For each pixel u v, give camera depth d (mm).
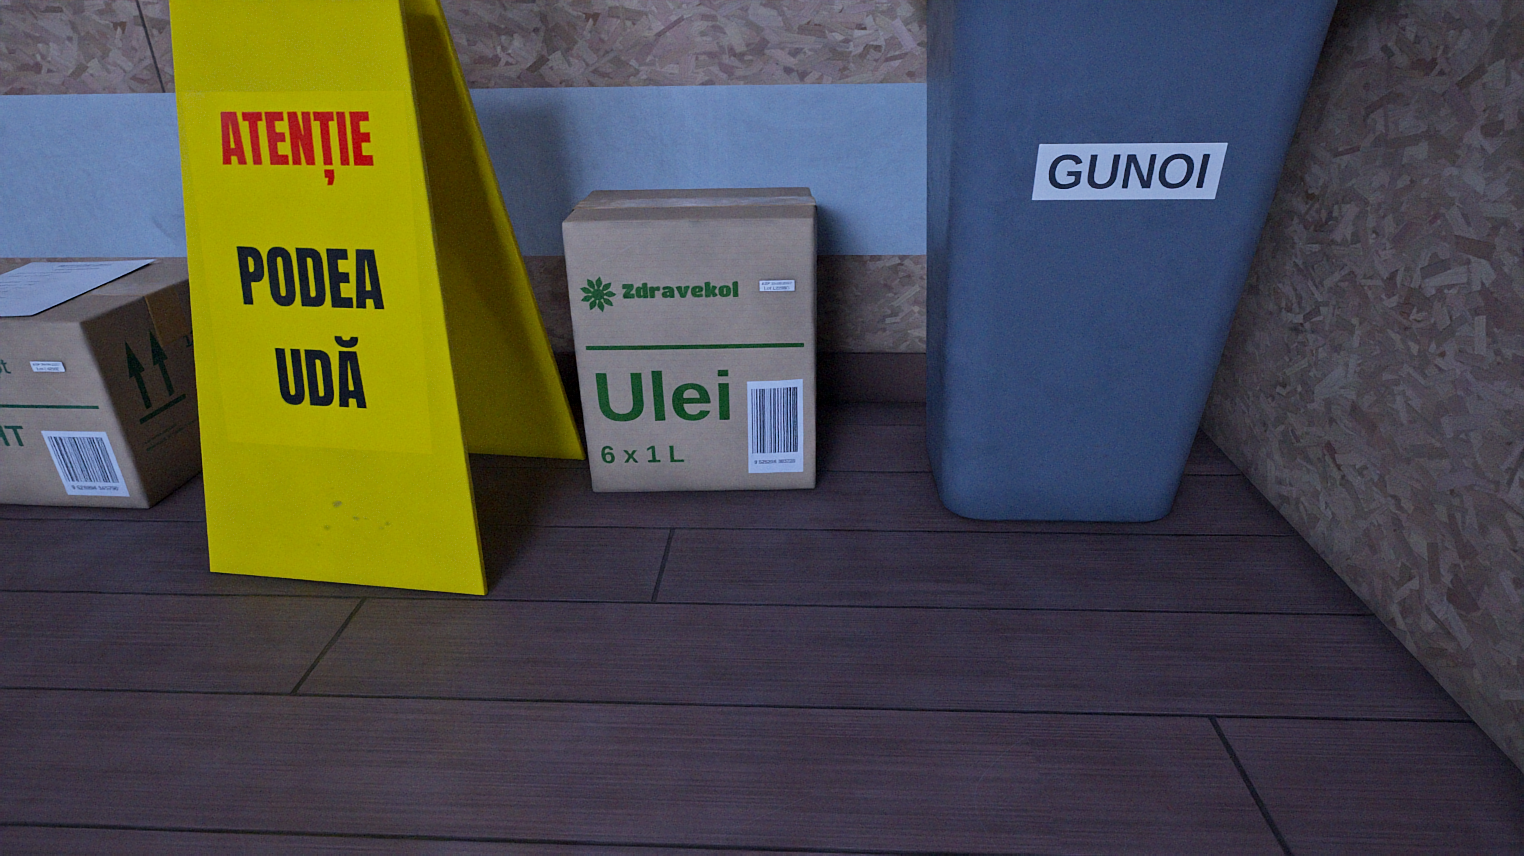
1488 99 624
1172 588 783
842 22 970
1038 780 591
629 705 661
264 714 658
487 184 821
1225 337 790
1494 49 619
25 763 617
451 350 738
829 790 586
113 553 861
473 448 1040
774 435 923
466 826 564
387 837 557
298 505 793
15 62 1031
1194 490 941
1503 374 609
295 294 742
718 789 588
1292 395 876
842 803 576
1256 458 945
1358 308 771
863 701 661
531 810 575
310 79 696
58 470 921
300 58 693
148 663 712
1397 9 722
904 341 1132
